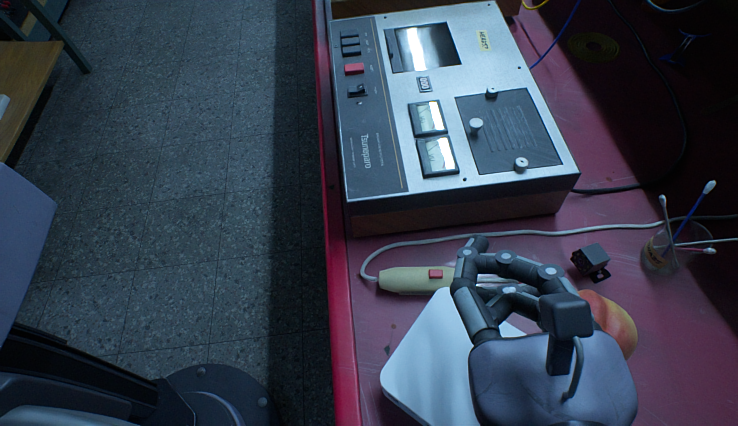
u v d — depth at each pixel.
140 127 1.931
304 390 1.256
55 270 1.544
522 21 0.796
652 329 0.470
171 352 1.347
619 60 0.718
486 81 0.578
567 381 0.226
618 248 0.527
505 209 0.532
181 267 1.515
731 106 0.642
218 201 1.666
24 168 1.841
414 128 0.532
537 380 0.230
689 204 0.554
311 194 1.654
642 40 0.742
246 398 1.210
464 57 0.608
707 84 0.671
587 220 0.552
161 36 2.323
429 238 0.554
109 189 1.740
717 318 0.473
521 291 0.340
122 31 2.381
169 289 1.470
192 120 1.932
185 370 1.265
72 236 1.623
